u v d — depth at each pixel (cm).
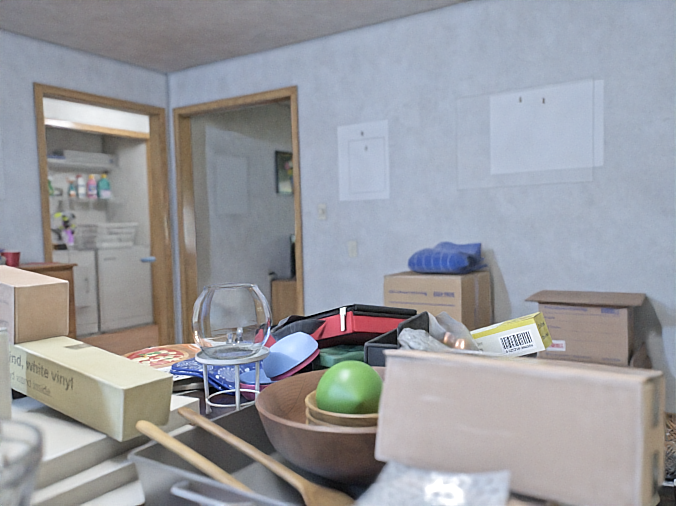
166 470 59.1
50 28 385.7
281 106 630.0
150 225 697.2
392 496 46.8
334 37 408.5
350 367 73.8
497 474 46.3
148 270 699.8
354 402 70.8
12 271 93.3
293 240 612.1
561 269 335.9
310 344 105.3
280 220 629.2
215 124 547.7
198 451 70.7
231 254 566.1
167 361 125.3
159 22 377.6
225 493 55.1
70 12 358.5
